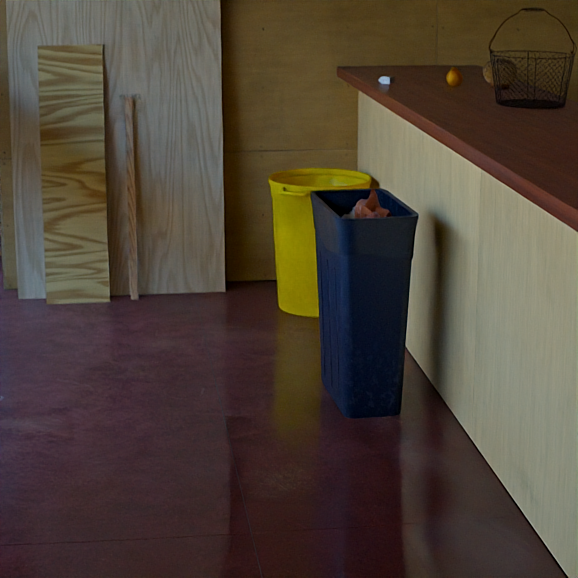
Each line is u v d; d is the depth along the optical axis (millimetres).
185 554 3846
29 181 6416
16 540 3924
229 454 4590
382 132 6086
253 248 6798
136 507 4163
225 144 6638
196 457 4563
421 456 4566
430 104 5147
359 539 3942
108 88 6377
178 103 6436
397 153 5777
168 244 6567
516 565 3765
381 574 3722
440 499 4217
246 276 6832
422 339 5428
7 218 6591
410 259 4773
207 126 6477
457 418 4892
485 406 4501
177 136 6467
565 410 3668
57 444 4674
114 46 6341
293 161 6706
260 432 4792
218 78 6437
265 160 6686
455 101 5242
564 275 3639
